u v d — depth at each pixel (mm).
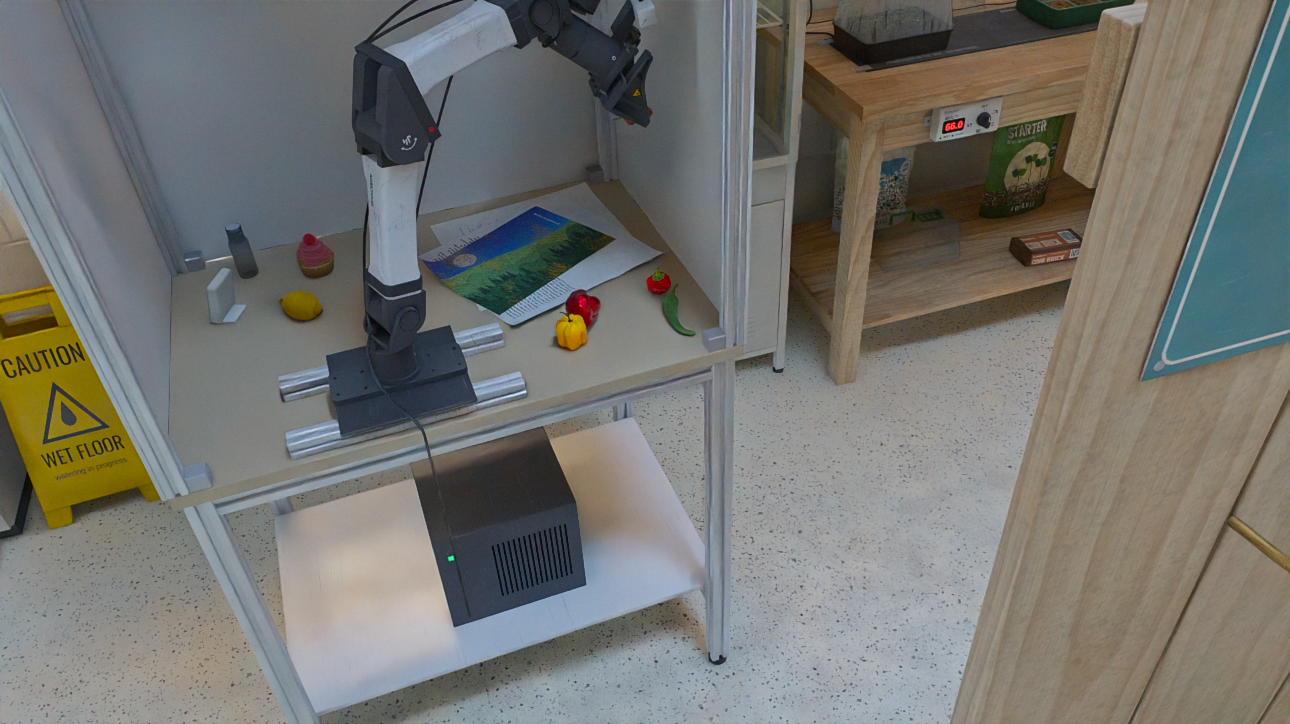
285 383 1474
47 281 2491
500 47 1290
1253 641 693
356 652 1872
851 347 2691
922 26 2431
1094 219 413
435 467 1906
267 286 1741
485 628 1900
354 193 1842
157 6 1548
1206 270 430
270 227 1823
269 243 1841
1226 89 373
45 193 1053
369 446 1403
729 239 1411
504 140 1885
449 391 1431
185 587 2312
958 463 2506
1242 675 724
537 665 2098
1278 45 365
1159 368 460
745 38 1234
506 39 1287
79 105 1436
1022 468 507
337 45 1677
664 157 1681
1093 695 663
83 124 1429
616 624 2171
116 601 2290
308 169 1785
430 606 1948
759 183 2418
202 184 1734
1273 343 479
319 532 2117
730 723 1970
